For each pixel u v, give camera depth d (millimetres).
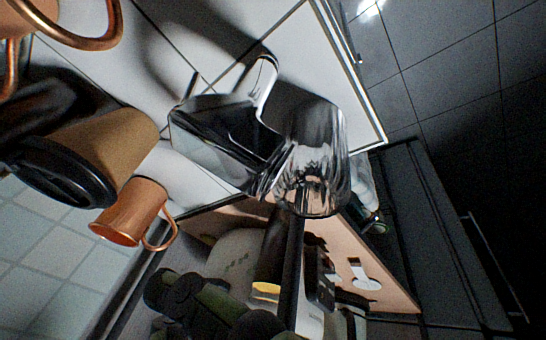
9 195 338
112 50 209
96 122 217
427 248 732
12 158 165
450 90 901
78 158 178
